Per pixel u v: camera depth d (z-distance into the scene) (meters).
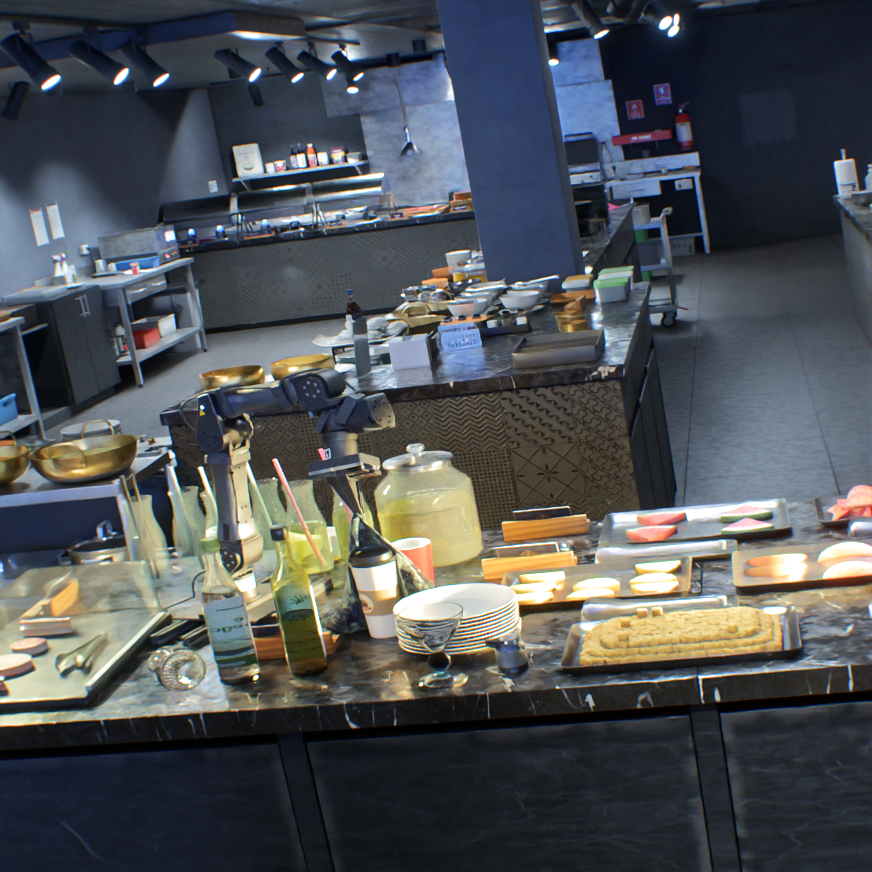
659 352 10.630
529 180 6.786
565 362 5.020
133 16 6.683
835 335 10.365
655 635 2.613
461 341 5.611
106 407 11.511
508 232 6.854
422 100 15.611
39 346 11.226
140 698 2.765
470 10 6.643
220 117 16.952
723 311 12.060
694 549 3.144
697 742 2.573
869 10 15.739
